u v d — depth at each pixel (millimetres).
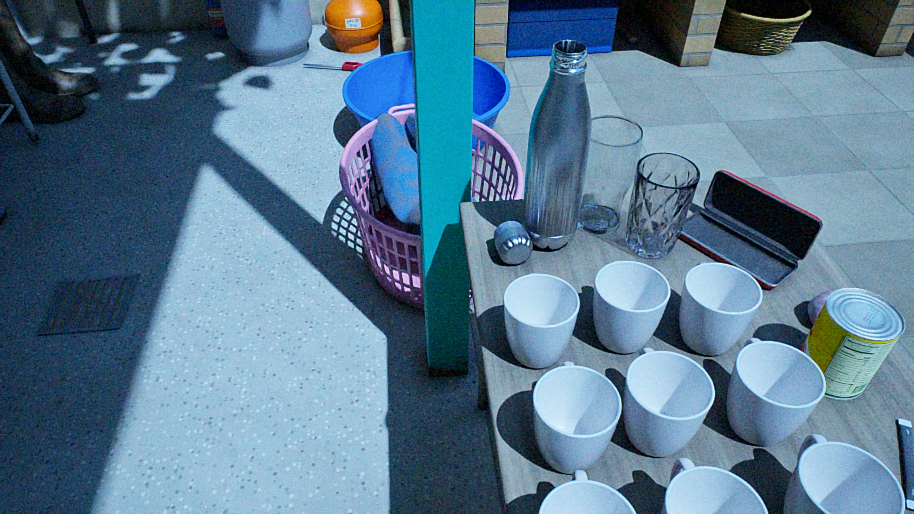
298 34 2309
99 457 1200
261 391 1309
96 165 1895
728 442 699
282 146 1971
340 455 1204
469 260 912
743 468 676
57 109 2056
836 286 874
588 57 2419
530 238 914
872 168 1890
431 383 1324
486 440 1227
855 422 718
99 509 1126
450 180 1015
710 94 2213
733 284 782
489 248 930
